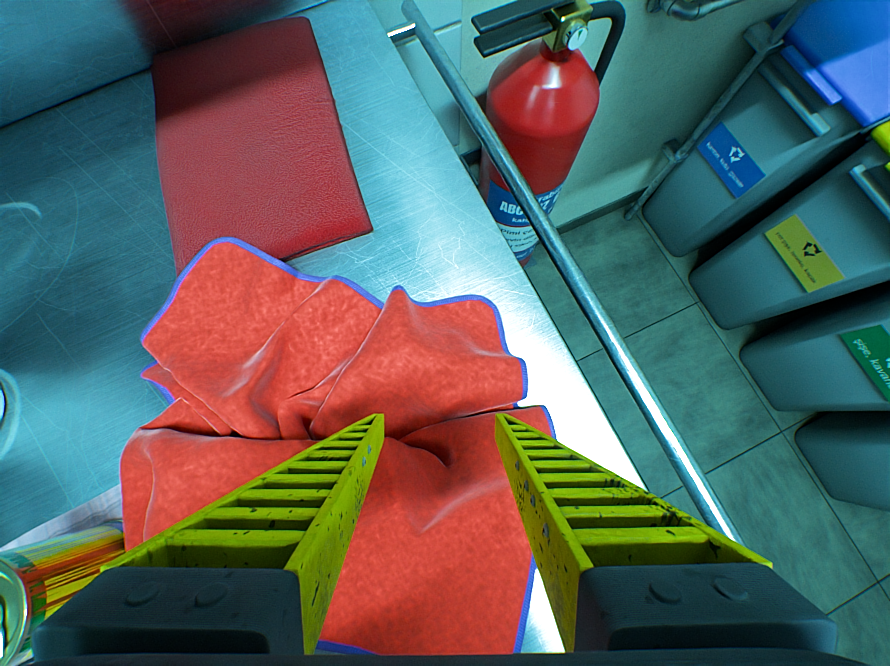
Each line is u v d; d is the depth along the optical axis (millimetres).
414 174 293
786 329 1041
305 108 302
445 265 273
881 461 845
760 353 1045
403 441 231
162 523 193
